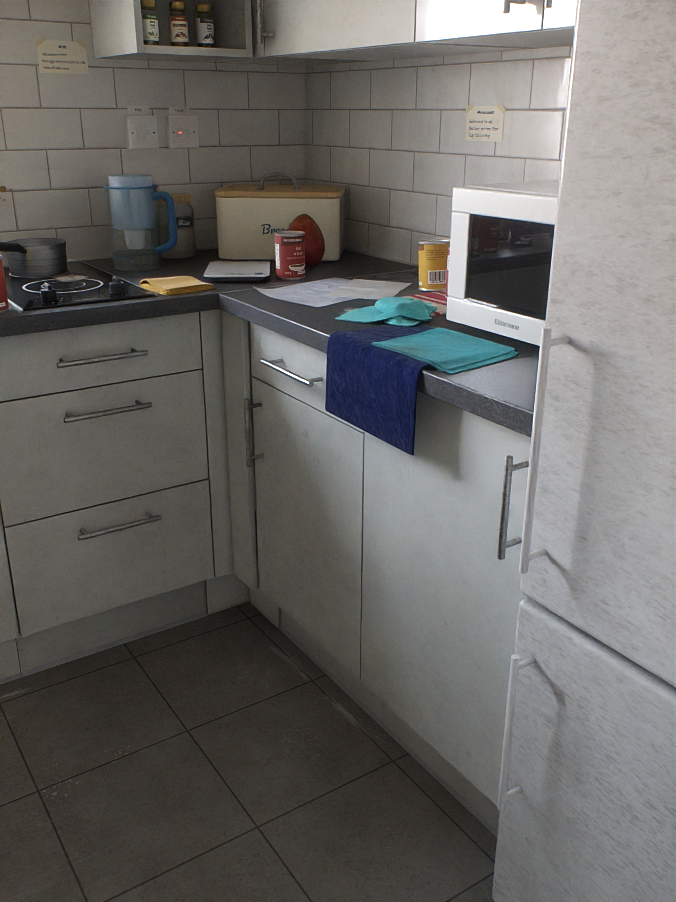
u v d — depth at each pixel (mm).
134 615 2228
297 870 1572
